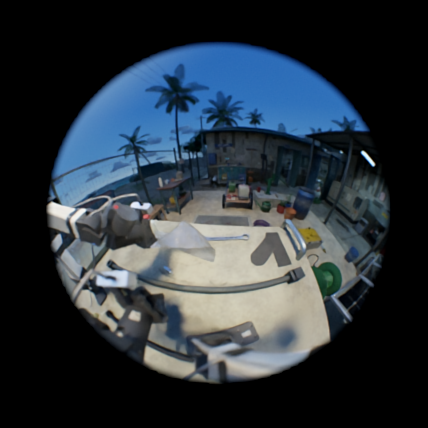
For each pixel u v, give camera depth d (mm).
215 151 4293
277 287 230
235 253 379
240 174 4488
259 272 293
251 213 2294
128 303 70
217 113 7071
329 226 1538
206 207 2638
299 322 99
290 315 133
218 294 239
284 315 140
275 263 313
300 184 4444
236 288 229
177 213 2435
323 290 315
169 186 1973
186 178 2561
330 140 1179
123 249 358
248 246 404
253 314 170
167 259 350
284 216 2022
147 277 241
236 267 323
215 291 225
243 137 3694
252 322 144
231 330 130
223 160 4525
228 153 4280
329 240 1198
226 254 377
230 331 128
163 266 319
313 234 1223
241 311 184
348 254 642
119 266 245
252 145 3858
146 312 77
